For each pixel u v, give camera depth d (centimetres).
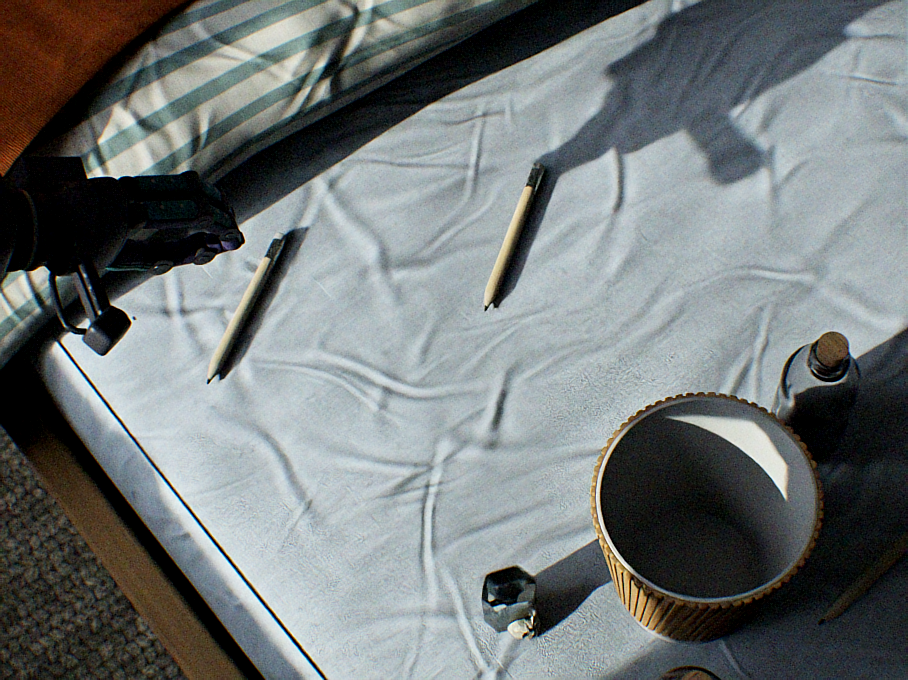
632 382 86.7
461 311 89.1
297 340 88.7
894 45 96.3
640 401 86.1
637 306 88.8
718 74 95.8
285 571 82.8
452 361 87.7
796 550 72.1
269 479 85.0
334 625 81.3
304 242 91.6
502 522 83.3
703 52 96.6
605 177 92.8
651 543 82.0
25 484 145.7
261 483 84.9
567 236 91.1
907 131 93.4
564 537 82.8
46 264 73.1
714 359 87.1
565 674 79.4
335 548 83.0
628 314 88.6
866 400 85.5
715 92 95.2
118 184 73.7
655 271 89.8
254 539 83.8
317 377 87.6
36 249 71.7
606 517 74.5
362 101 95.9
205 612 104.1
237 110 87.5
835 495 83.1
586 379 86.9
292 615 82.0
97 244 73.1
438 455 85.2
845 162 92.6
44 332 90.8
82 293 72.5
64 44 87.0
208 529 84.7
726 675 79.0
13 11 89.7
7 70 86.8
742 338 87.6
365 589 81.9
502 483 84.3
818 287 88.8
